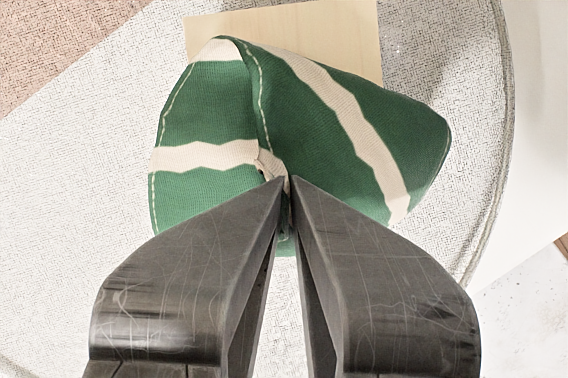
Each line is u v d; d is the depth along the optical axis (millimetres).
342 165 148
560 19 219
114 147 227
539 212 232
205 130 156
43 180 229
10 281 236
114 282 75
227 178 157
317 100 143
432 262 85
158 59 222
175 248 88
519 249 234
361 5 156
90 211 230
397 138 151
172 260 83
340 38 157
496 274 237
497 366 339
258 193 124
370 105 147
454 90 224
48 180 229
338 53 158
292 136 146
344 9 156
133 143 227
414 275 80
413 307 72
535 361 338
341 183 150
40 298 236
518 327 335
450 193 230
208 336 71
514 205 231
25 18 217
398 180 157
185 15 219
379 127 148
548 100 224
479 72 223
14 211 231
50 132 224
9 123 224
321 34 157
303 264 122
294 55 145
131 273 77
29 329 238
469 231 225
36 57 220
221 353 71
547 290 331
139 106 223
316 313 113
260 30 157
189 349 71
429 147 158
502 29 201
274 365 242
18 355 242
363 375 71
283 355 241
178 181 159
